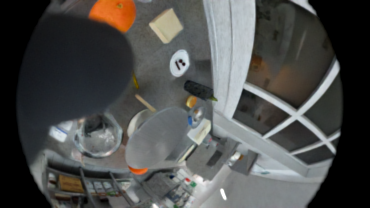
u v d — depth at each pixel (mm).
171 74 410
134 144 247
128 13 111
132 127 349
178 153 1074
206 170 1185
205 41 332
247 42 320
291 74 2597
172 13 234
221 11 282
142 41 250
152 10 208
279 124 490
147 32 244
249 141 822
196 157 1331
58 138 132
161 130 318
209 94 428
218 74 643
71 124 170
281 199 432
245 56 384
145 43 261
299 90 1719
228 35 368
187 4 227
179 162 1204
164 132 337
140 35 235
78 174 816
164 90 423
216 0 245
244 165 948
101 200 848
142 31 231
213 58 560
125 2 92
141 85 326
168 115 310
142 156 301
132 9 114
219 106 969
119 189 1153
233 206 1561
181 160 1223
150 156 340
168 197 2431
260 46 304
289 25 121
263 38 263
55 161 450
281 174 667
